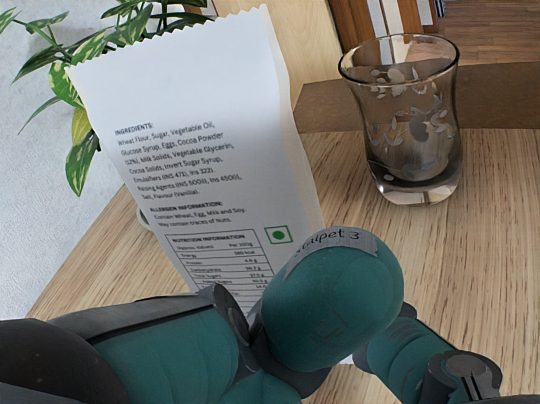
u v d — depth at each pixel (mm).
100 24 447
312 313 74
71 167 309
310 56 1544
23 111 374
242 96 134
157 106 143
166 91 141
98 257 393
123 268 370
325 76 1581
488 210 288
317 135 422
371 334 74
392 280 73
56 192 416
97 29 445
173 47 134
